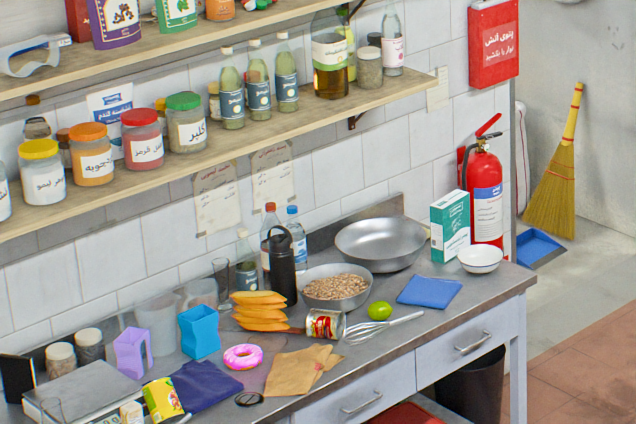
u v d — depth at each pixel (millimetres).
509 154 5069
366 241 4463
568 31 6356
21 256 3675
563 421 5118
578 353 5544
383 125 4549
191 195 4040
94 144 3526
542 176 6482
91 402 3563
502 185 4835
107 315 3930
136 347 3742
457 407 4868
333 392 3816
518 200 6587
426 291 4209
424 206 4800
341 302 4026
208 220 4109
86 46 3518
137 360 3755
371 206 4581
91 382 3646
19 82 3284
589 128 6446
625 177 6385
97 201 3501
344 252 4380
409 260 4290
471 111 4853
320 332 3939
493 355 5027
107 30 3476
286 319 4008
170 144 3761
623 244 6399
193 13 3649
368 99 4138
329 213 4471
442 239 4358
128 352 3742
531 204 6525
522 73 6634
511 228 5187
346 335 3997
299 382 3741
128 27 3518
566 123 6409
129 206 3889
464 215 4429
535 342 5614
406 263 4288
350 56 4228
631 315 5819
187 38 3584
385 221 4482
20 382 3630
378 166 4582
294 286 4127
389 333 4010
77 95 3669
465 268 4314
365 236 4467
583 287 6029
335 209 4487
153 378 3781
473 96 4840
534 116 6665
